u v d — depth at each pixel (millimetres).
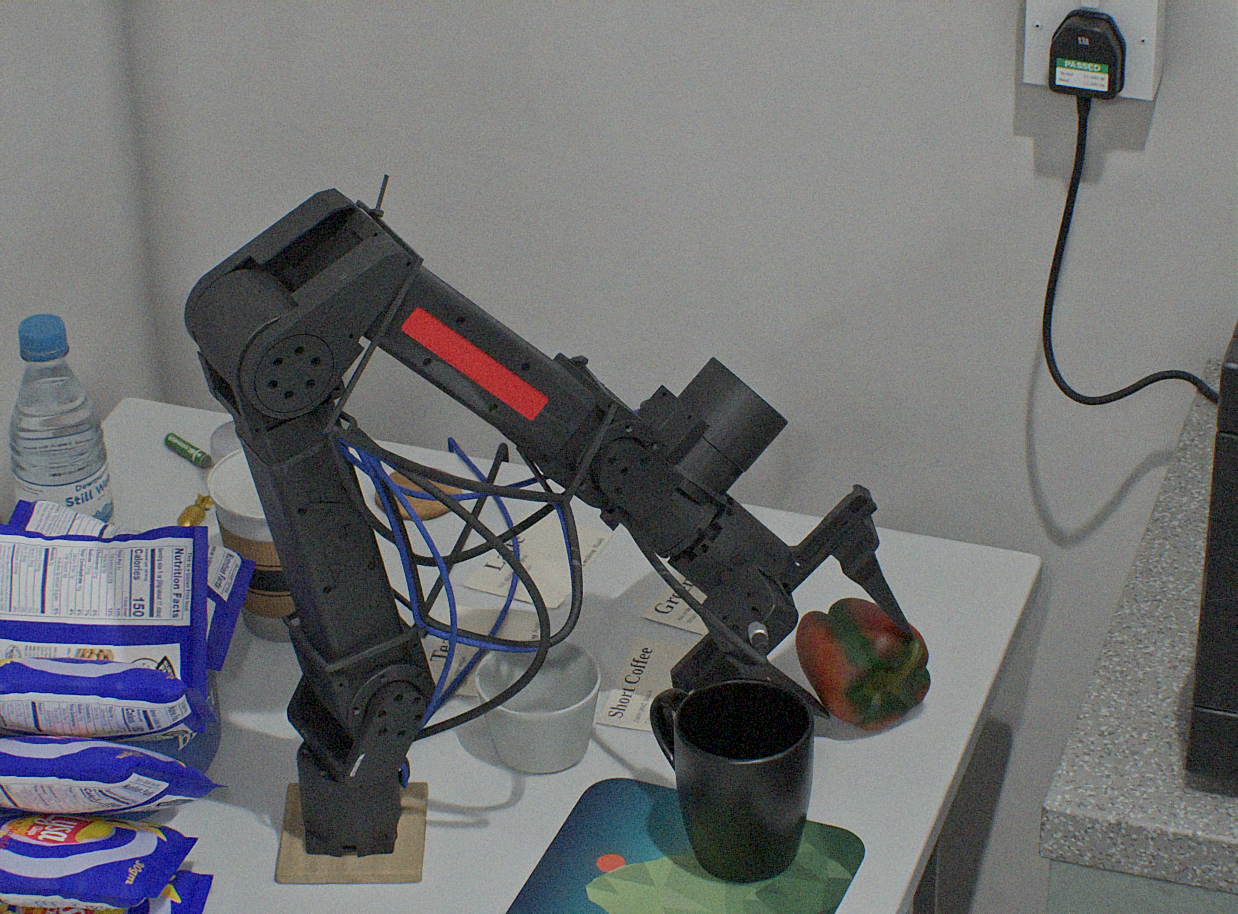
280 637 2295
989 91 2298
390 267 1879
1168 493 2190
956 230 2365
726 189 2409
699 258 2448
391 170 2495
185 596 2077
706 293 2462
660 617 2310
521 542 2388
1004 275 2371
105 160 2510
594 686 2176
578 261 2484
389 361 2590
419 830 2117
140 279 2603
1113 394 2295
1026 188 2328
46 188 2426
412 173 2491
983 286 2382
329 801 2074
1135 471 2421
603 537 2389
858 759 2180
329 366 1890
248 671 2273
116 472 2474
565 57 2395
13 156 2369
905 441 2473
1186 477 2205
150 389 2653
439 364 1951
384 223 1924
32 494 2270
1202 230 2300
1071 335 2379
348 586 1994
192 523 2401
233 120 2518
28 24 2356
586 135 2424
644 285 2476
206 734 2172
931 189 2354
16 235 2393
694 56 2360
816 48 2324
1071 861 1950
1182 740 1979
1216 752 1917
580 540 2388
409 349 1934
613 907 2066
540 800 2154
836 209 2388
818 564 2143
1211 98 2244
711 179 2409
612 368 2525
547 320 2521
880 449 2484
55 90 2413
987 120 2310
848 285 2418
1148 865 1933
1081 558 2477
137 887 1939
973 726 2207
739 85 2360
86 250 2505
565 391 2009
